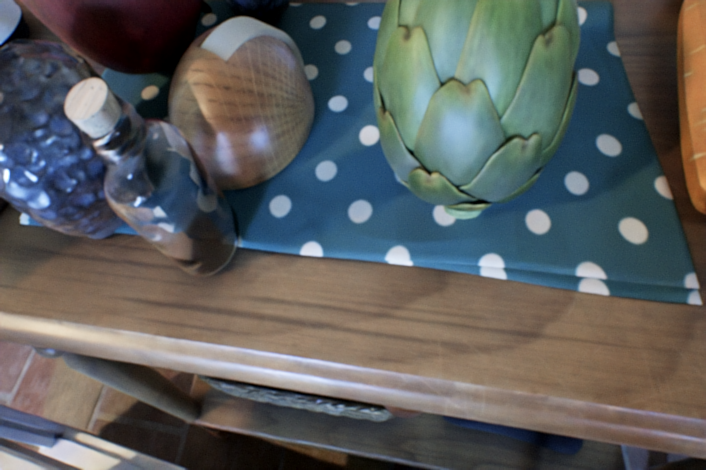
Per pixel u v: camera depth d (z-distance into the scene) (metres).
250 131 0.213
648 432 0.161
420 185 0.172
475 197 0.173
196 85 0.211
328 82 0.271
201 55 0.214
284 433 0.695
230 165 0.219
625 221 0.201
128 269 0.217
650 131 0.229
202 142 0.215
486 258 0.198
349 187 0.227
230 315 0.199
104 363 0.467
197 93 0.210
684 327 0.176
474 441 0.663
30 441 0.721
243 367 0.189
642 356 0.172
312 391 0.187
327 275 0.204
